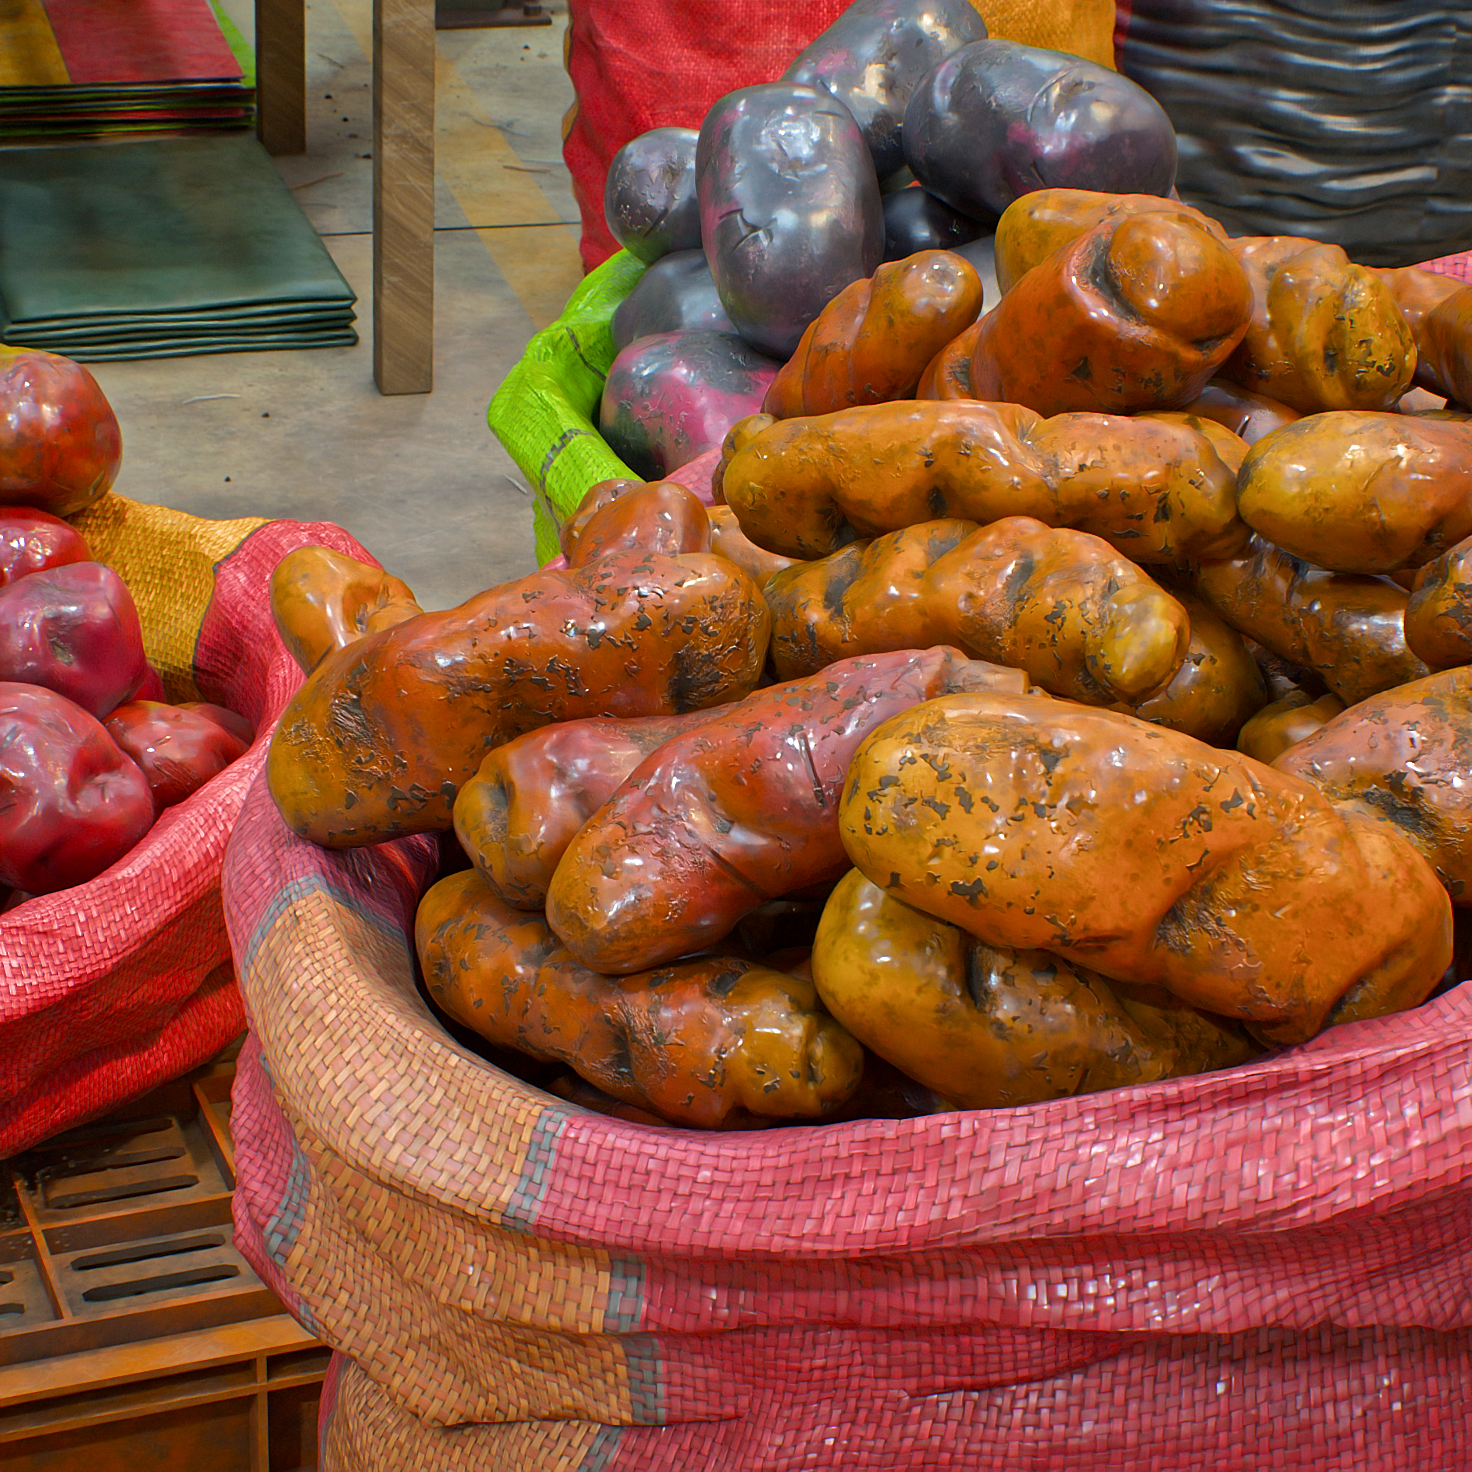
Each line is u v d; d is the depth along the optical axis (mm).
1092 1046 732
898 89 1372
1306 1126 697
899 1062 736
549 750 785
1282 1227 688
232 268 2818
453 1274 808
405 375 2701
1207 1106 704
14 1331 1113
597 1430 814
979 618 787
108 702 1221
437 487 2551
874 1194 716
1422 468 811
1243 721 848
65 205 2938
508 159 3244
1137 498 814
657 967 758
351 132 3298
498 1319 799
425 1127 770
